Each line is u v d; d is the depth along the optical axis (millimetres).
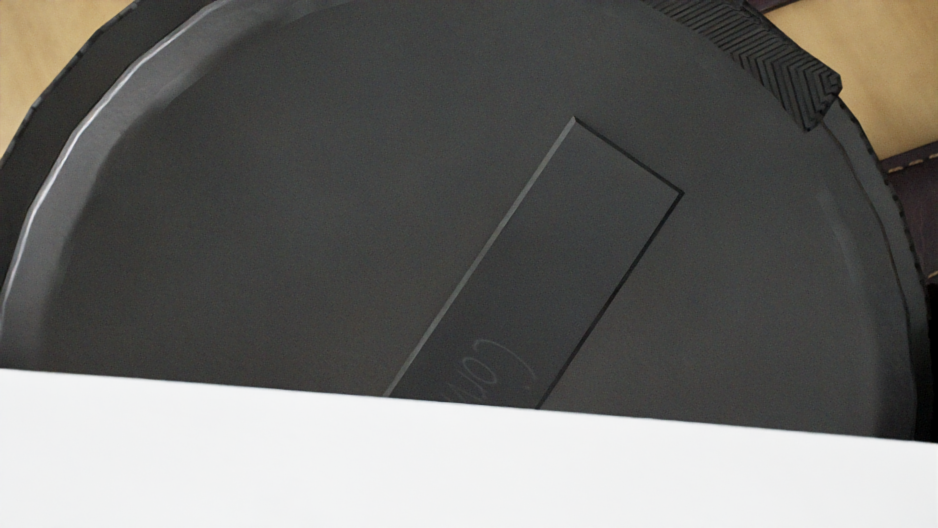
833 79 104
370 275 101
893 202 116
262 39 101
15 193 112
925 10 225
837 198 103
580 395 101
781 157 103
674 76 103
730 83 103
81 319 100
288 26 101
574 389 101
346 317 101
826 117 116
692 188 102
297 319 100
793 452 51
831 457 51
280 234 101
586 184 102
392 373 101
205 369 100
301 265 101
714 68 103
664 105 102
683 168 102
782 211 103
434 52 102
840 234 103
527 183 102
